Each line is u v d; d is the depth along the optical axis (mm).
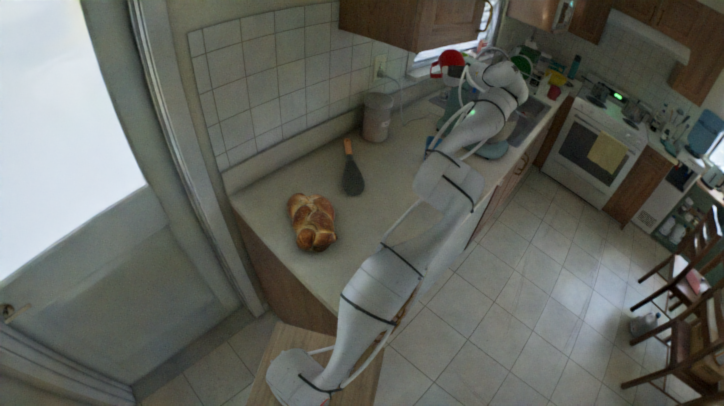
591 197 2382
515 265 1952
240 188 998
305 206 873
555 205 2420
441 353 1516
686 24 1220
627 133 1858
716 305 839
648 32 1458
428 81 1523
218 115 790
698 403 810
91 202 687
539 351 1505
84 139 589
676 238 2018
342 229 918
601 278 1878
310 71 951
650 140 1741
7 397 435
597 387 1296
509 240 2108
